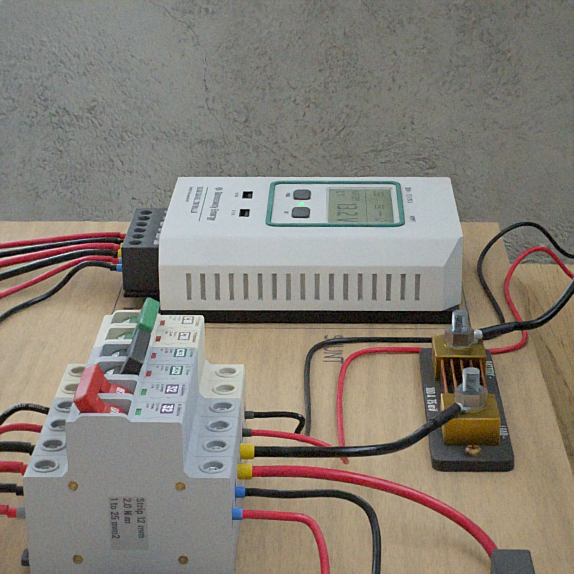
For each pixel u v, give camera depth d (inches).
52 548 24.36
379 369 32.45
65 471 23.95
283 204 36.43
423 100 74.48
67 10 73.36
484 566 25.22
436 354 31.20
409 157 75.53
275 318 34.70
